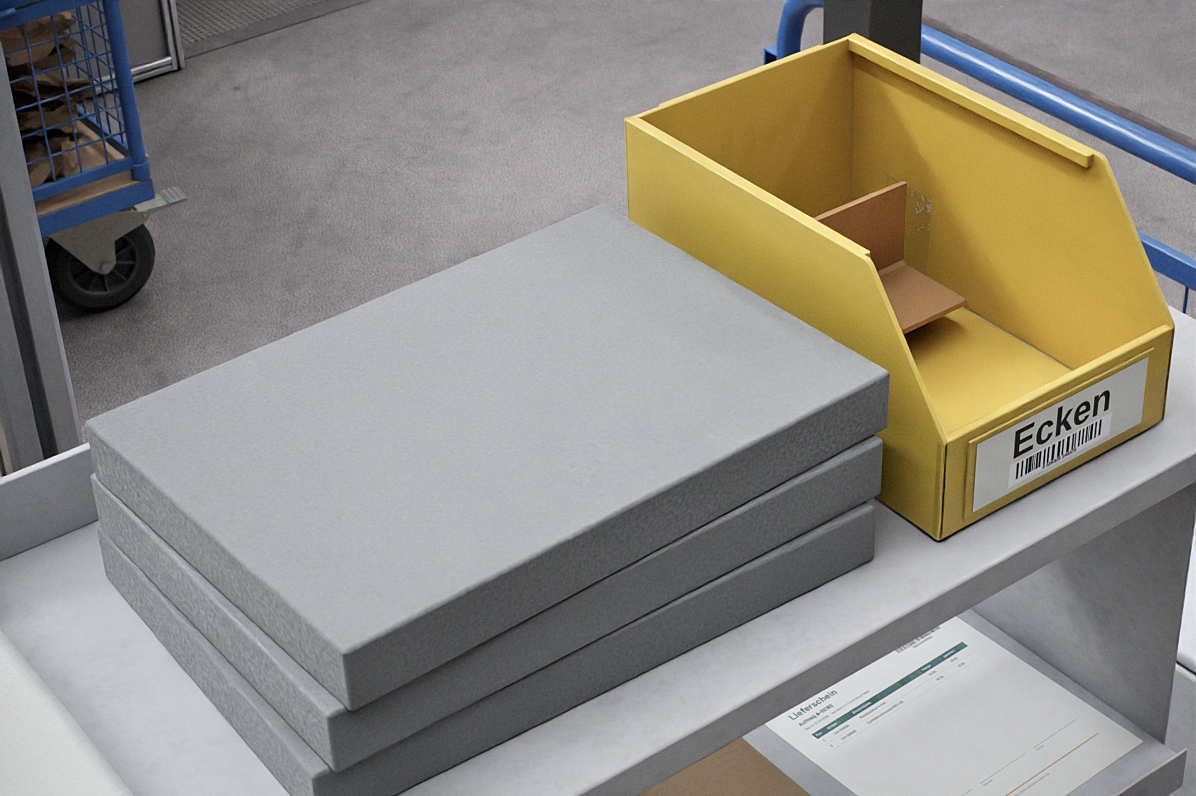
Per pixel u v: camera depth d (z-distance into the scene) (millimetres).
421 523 888
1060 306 1115
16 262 1113
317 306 4091
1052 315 1123
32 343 1142
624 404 954
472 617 862
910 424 998
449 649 861
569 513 891
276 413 953
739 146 1149
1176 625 1201
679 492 912
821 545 980
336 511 895
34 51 3742
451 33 5039
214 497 905
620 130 4638
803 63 1152
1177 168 2098
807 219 1010
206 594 903
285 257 4238
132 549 960
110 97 4807
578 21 5079
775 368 974
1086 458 1061
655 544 916
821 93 1170
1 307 1118
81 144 4038
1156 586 1203
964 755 1241
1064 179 1079
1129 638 1237
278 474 917
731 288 1030
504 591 868
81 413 3821
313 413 953
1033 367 1127
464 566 865
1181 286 4093
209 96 4802
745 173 1160
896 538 1021
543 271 1045
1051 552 1031
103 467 954
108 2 3735
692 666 951
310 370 980
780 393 958
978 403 1101
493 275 1043
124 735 922
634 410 950
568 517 889
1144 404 1070
